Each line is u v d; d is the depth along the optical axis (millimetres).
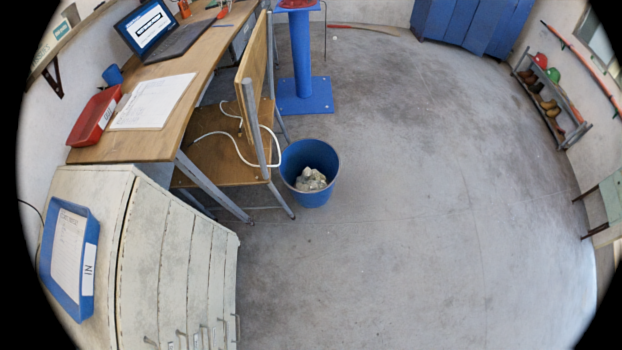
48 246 157
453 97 1583
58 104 288
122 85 530
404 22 2202
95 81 474
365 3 2015
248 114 410
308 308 834
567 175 1197
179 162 439
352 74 1656
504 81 1865
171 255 405
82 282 148
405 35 2144
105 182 295
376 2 1992
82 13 258
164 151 373
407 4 1967
